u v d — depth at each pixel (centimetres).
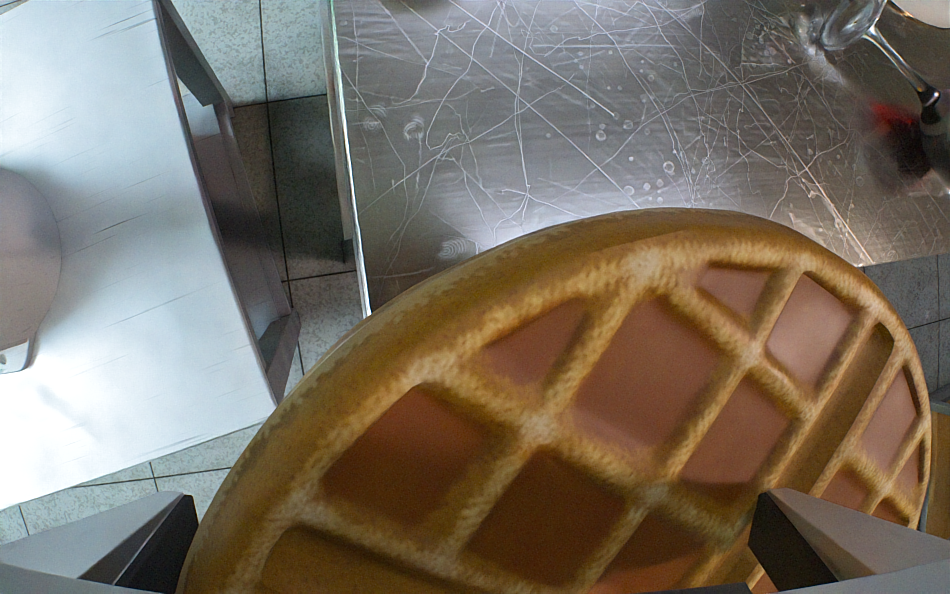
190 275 45.8
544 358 8.7
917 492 13.5
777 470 10.9
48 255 41.4
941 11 34.4
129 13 42.1
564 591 9.9
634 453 9.7
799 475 11.8
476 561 9.2
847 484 12.3
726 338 9.6
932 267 138.9
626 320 8.9
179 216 45.1
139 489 103.0
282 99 101.8
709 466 10.5
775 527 10.1
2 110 40.4
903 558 7.4
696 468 10.3
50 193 42.4
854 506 12.7
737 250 9.2
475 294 8.3
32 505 98.2
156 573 9.0
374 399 7.9
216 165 86.9
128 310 44.9
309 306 106.8
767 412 10.6
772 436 10.9
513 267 8.5
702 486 10.5
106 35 41.9
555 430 8.9
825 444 11.7
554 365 8.8
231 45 98.6
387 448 8.4
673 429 9.9
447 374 8.2
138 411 45.9
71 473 44.9
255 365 47.7
